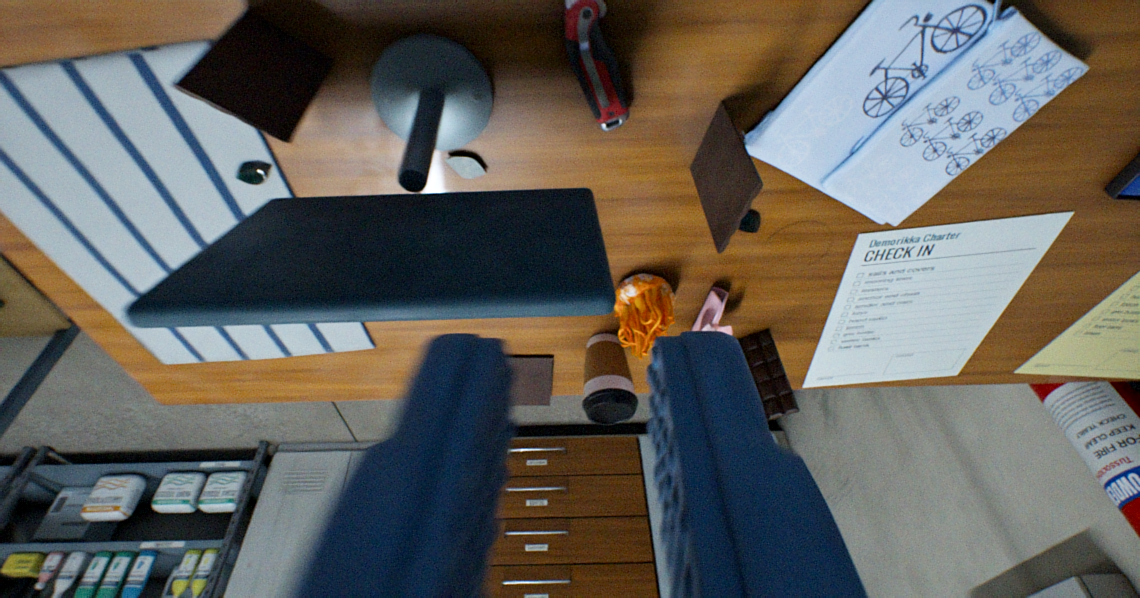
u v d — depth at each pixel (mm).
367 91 461
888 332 703
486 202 406
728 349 66
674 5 413
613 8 414
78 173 516
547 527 2336
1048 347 729
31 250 591
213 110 470
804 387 798
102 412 2631
